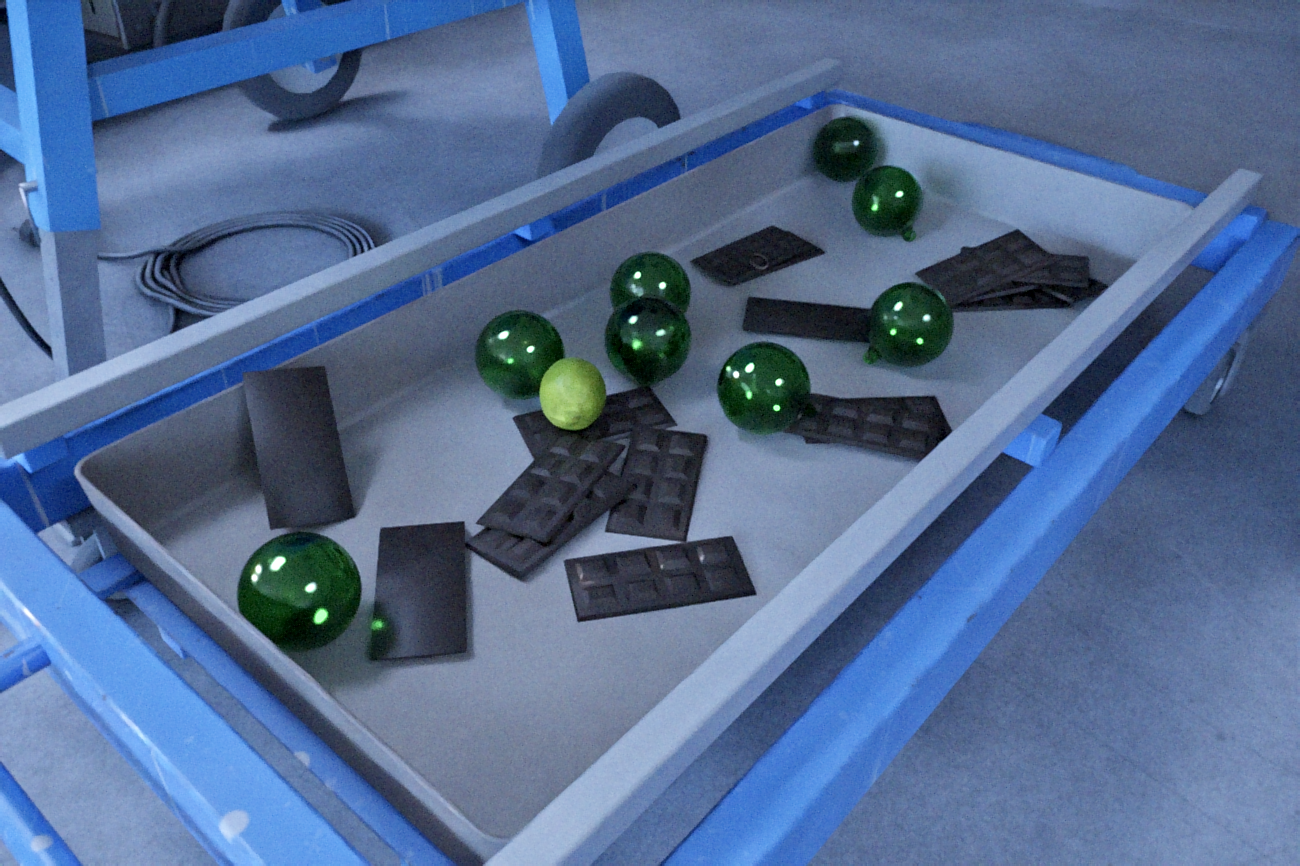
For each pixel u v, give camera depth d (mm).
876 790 802
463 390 976
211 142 1759
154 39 1833
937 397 979
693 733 539
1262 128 1887
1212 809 794
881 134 1338
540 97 1950
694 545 811
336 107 1893
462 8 1169
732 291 1128
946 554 1007
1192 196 1189
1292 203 1640
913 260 1190
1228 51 2230
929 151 1305
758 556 809
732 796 572
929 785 806
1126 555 1010
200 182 1635
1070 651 914
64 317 950
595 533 826
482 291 1005
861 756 606
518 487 843
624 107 1313
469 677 712
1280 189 1681
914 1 2488
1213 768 822
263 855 540
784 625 596
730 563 797
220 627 693
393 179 1656
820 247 1211
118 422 838
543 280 1063
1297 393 1230
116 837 761
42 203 916
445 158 1723
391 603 753
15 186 1613
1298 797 803
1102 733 847
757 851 547
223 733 599
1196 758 829
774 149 1290
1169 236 987
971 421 752
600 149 1322
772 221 1262
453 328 993
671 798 794
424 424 934
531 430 923
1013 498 771
